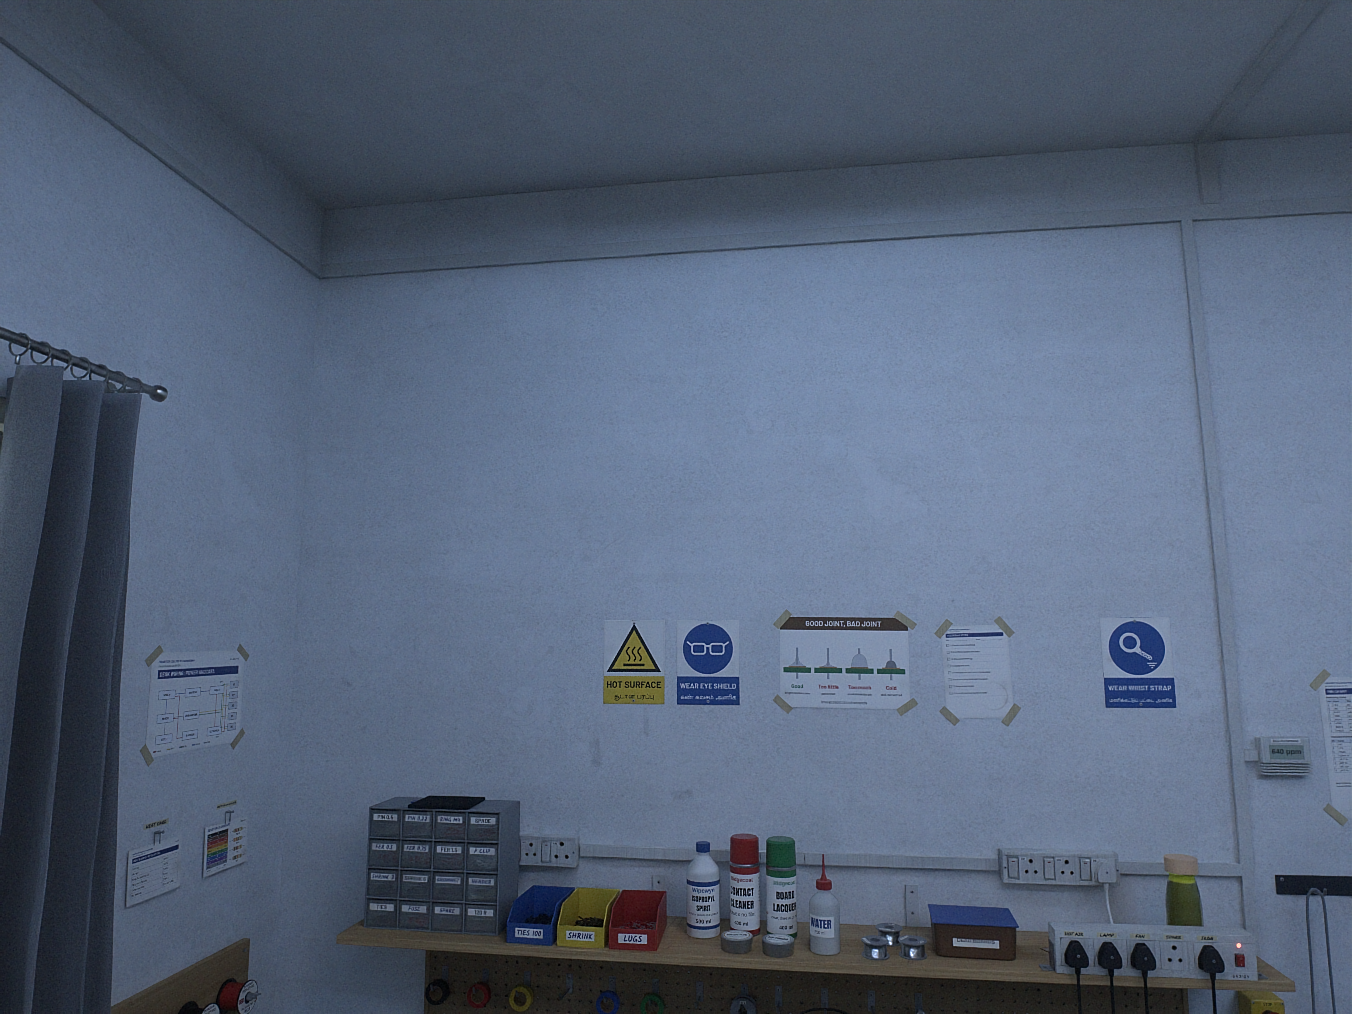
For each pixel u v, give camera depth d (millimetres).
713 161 2168
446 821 1888
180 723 1802
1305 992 1766
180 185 1836
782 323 2153
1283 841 1814
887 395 2086
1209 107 1931
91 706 1413
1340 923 1775
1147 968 1574
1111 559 1953
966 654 1969
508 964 2004
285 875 2132
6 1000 1273
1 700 1246
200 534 1880
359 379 2306
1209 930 1609
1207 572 1918
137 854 1668
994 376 2055
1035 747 1918
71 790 1399
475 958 2017
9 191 1427
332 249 2379
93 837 1376
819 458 2088
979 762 1931
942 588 2000
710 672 2048
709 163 2177
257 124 2001
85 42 1587
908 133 2044
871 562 2033
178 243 1828
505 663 2129
